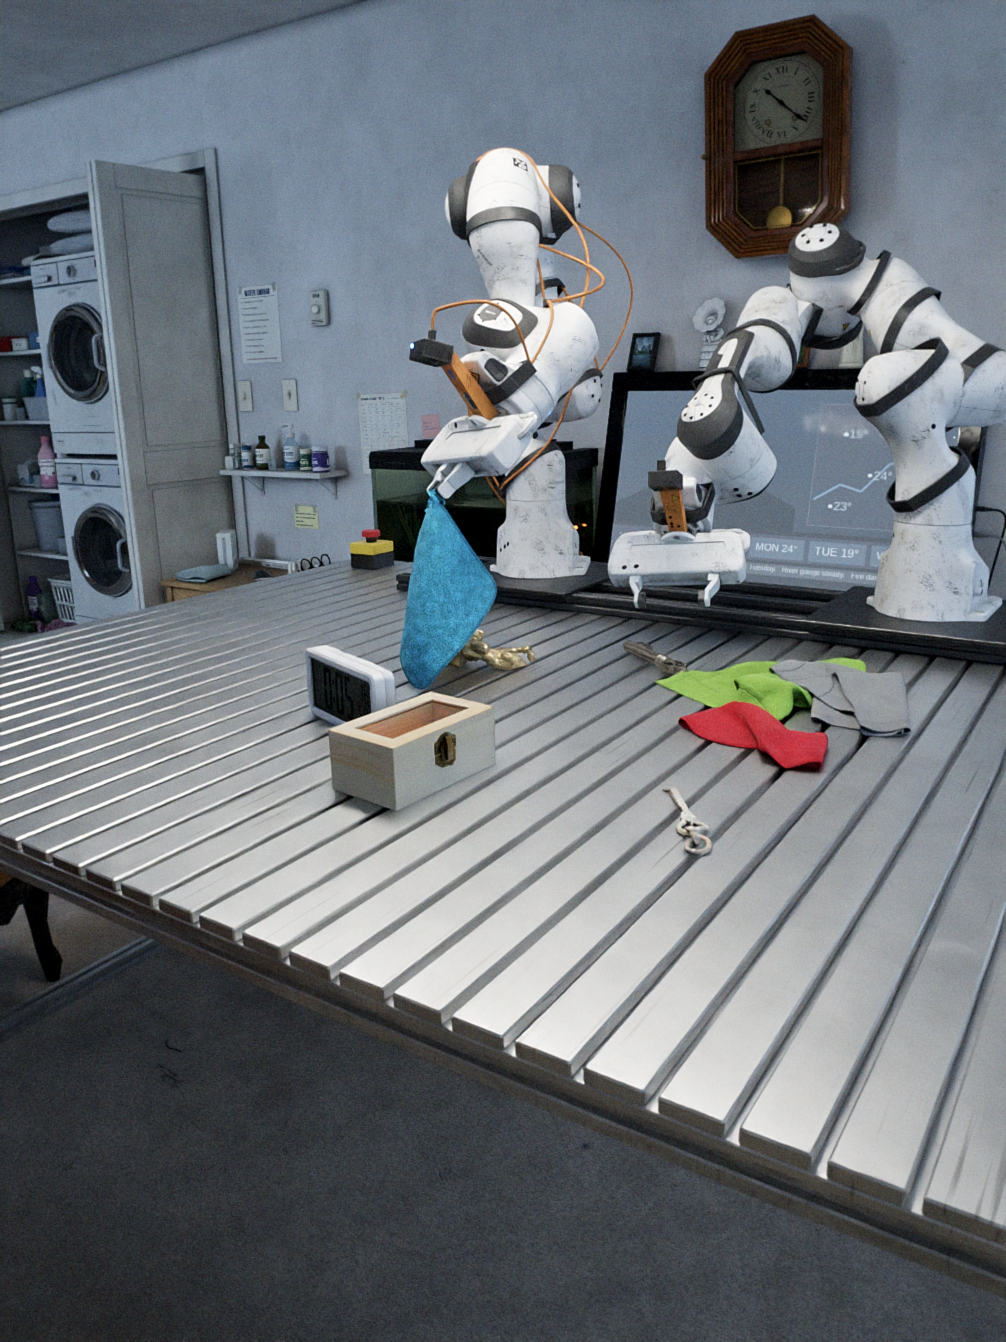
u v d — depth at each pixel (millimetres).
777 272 2684
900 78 2407
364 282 3427
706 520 1500
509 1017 641
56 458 4932
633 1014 641
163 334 3667
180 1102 1791
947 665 1381
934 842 863
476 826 927
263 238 3621
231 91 3536
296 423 3752
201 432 3867
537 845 877
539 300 1709
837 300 1614
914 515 1462
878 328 1522
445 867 841
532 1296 1390
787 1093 565
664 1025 629
